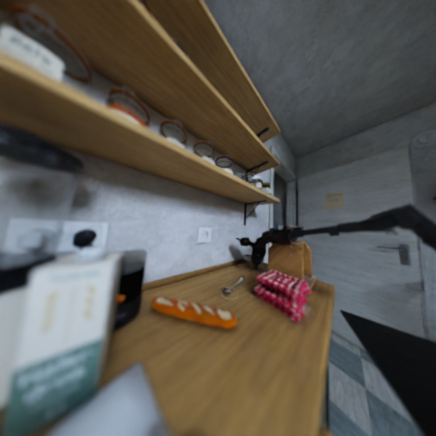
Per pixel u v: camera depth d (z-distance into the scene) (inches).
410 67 28.88
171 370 6.78
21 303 5.76
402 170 36.17
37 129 8.67
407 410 7.53
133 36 9.80
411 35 24.31
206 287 16.06
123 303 9.34
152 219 15.75
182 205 18.77
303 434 4.92
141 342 8.24
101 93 12.65
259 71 31.35
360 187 43.35
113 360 7.08
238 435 4.80
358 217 43.07
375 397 28.18
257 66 30.41
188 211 19.48
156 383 6.19
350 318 15.20
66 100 6.37
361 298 40.67
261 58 28.93
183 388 6.07
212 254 22.82
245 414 5.35
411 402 7.79
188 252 19.29
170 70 11.83
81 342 5.34
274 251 19.82
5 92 6.15
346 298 43.71
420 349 11.55
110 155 11.58
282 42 26.26
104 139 9.30
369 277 39.62
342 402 27.00
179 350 7.87
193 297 13.68
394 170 37.41
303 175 63.87
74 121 7.73
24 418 4.42
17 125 8.40
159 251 16.25
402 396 8.05
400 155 36.73
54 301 4.93
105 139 9.29
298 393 6.15
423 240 9.93
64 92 6.13
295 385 6.46
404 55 27.04
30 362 4.54
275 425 5.10
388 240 37.12
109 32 9.67
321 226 52.33
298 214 61.23
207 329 9.59
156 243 16.01
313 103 38.33
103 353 6.07
